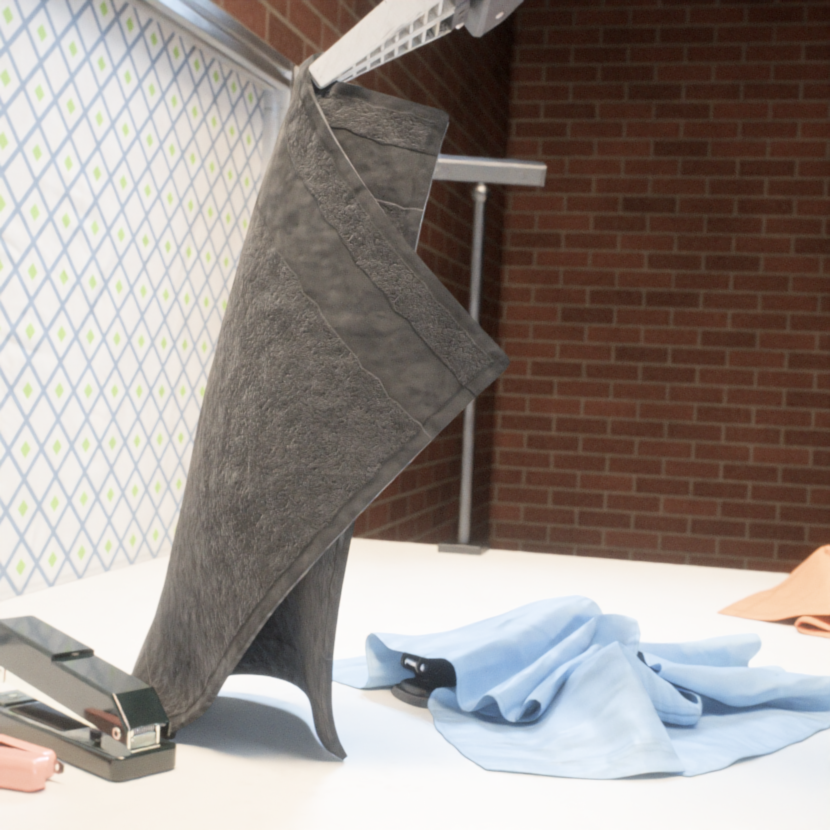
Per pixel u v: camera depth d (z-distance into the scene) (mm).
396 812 657
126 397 1402
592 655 885
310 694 770
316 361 723
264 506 721
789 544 4885
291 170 746
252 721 816
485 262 4780
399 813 656
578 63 5044
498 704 823
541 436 5099
